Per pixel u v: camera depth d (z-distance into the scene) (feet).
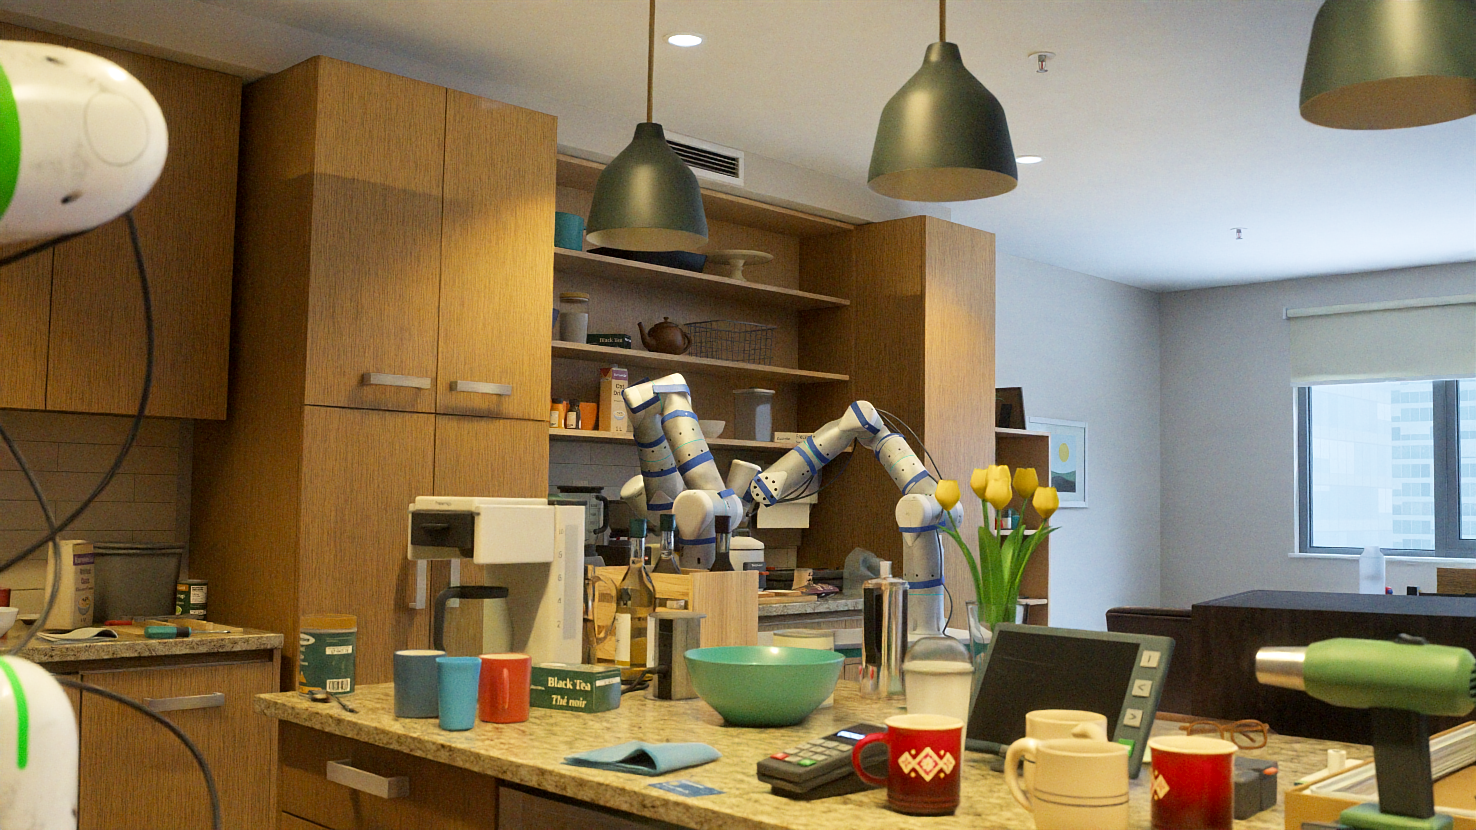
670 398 13.114
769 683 6.473
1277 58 12.246
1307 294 23.800
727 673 6.505
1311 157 15.676
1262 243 20.840
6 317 10.330
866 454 17.454
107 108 2.835
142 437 12.024
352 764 6.794
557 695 7.070
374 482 11.355
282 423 11.159
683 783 5.264
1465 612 7.911
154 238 11.190
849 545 17.563
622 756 5.601
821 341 18.012
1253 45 11.919
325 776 6.976
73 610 10.461
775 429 17.924
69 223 2.892
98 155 2.821
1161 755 4.393
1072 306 23.517
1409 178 16.533
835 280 17.902
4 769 2.587
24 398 10.408
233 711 10.395
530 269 12.594
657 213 7.346
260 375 11.487
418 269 11.731
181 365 11.324
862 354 17.595
